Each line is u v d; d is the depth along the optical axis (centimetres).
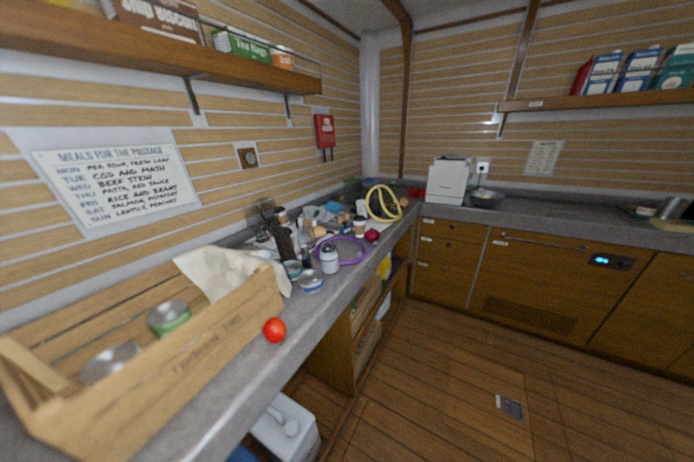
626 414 114.3
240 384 46.0
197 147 81.1
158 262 78.0
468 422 113.1
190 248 86.3
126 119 63.8
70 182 57.1
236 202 99.0
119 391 33.2
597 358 141.9
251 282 52.4
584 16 113.1
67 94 54.1
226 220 96.6
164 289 60.5
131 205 68.3
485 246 141.6
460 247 148.6
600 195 140.2
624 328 124.1
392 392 126.7
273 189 115.8
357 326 107.4
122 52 50.3
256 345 54.4
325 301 63.7
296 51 111.3
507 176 159.8
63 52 49.0
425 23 142.8
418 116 169.9
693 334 110.8
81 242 61.2
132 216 69.0
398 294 193.5
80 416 29.8
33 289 55.6
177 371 40.4
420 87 160.5
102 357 40.1
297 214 134.7
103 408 31.8
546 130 139.4
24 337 41.0
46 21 41.4
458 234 145.2
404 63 156.9
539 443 104.8
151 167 70.7
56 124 53.6
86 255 62.3
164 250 78.9
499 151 155.4
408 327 167.8
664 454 100.3
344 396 125.5
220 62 68.2
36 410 27.8
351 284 74.3
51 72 51.8
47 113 52.2
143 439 37.5
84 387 45.5
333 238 104.2
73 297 62.0
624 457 99.7
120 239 67.8
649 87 100.5
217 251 64.2
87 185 59.7
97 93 58.2
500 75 137.7
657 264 105.4
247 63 75.5
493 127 150.9
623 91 102.3
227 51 75.0
